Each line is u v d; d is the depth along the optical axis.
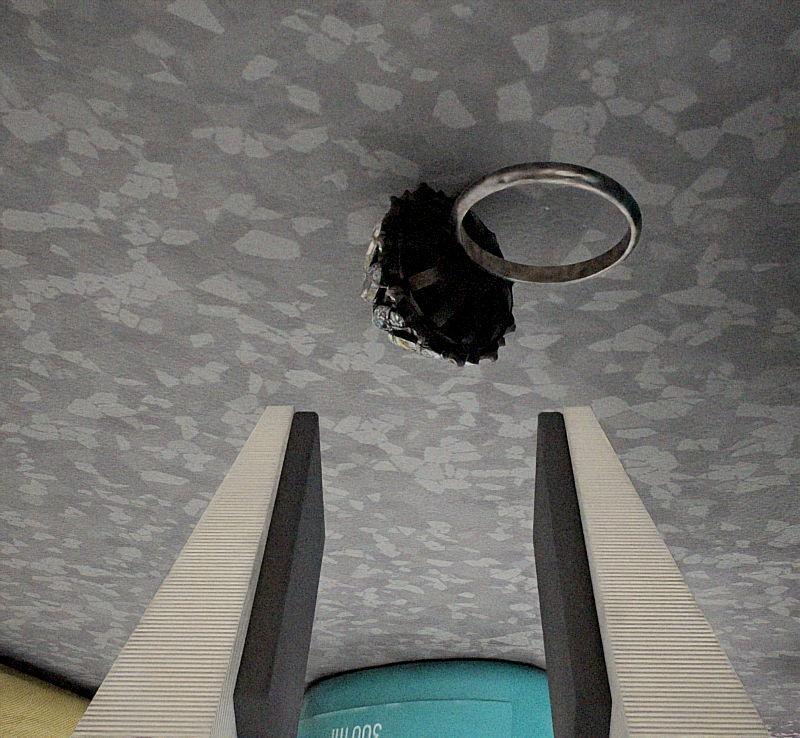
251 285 0.159
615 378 0.172
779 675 0.296
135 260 0.157
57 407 0.200
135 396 0.193
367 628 0.296
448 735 0.299
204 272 0.158
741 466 0.193
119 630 0.321
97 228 0.151
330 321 0.166
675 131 0.124
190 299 0.164
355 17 0.115
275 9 0.115
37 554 0.270
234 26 0.117
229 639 0.069
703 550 0.227
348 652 0.318
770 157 0.126
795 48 0.112
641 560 0.075
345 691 0.328
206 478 0.221
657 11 0.110
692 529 0.219
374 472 0.210
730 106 0.120
